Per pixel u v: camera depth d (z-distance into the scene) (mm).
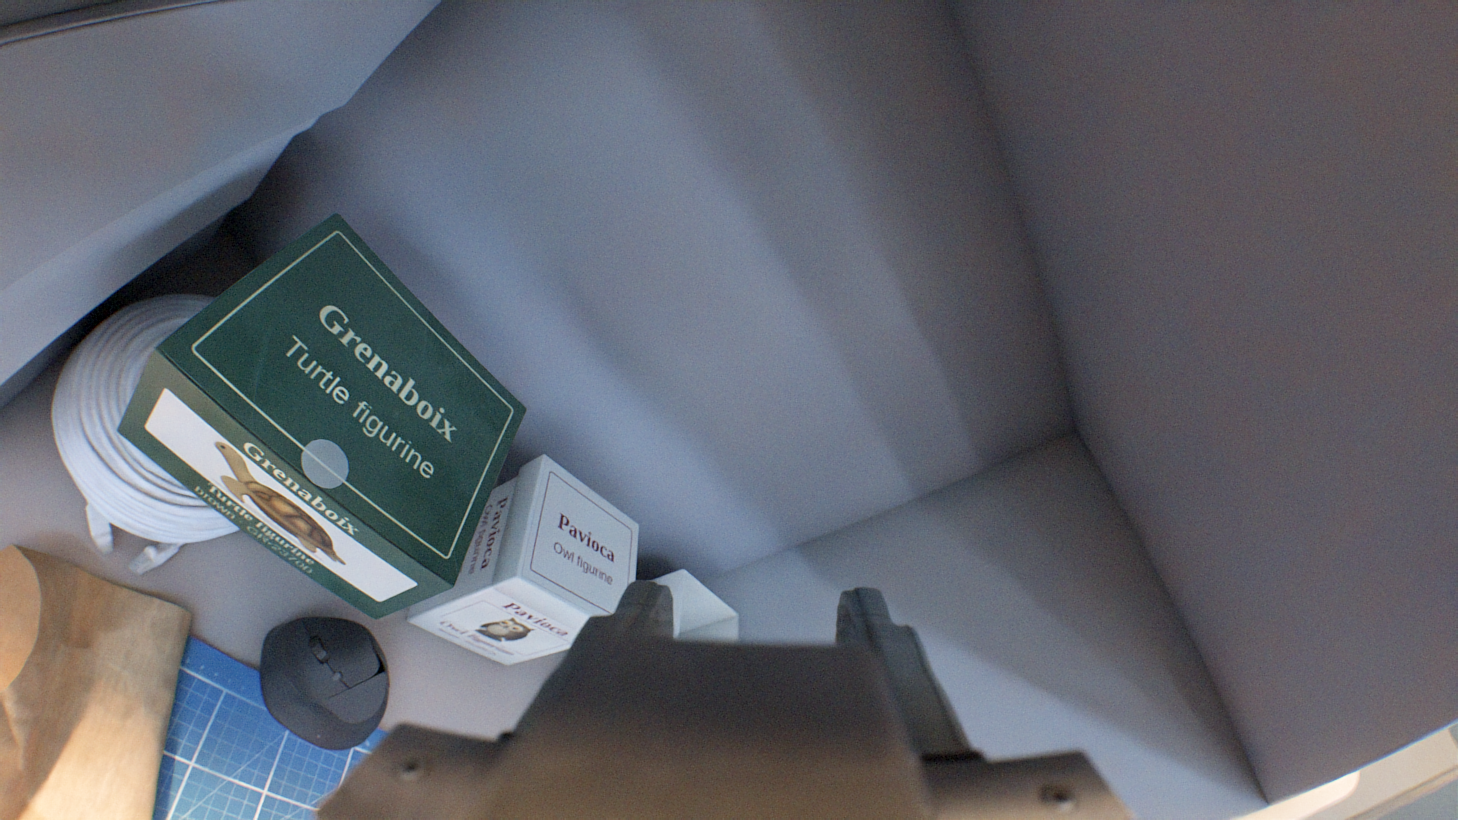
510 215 388
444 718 391
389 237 387
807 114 356
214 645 259
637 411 522
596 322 456
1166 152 169
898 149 374
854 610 128
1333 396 129
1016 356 503
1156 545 405
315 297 245
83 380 204
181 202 203
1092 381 423
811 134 365
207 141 155
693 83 338
